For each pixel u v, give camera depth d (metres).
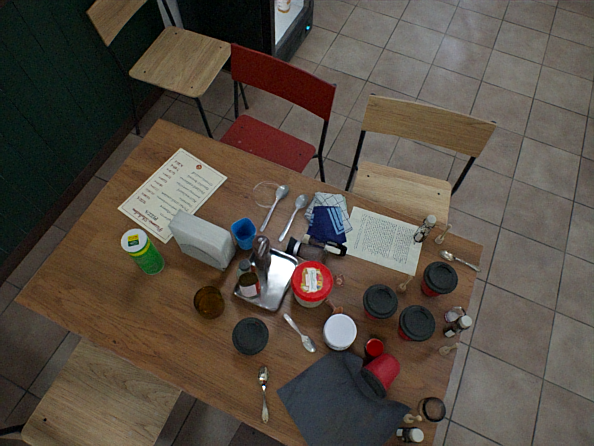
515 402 1.756
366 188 1.712
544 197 2.243
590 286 2.008
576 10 3.005
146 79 1.977
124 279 1.204
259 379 1.078
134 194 1.337
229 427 1.691
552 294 1.985
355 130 2.434
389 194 1.701
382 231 1.293
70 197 2.148
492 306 1.952
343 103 2.531
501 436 1.695
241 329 1.040
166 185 1.356
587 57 2.772
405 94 2.579
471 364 1.826
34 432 1.270
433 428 1.037
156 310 1.163
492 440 1.688
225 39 2.391
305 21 2.624
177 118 2.450
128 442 1.264
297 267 1.110
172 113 2.467
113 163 2.290
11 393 1.733
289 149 1.798
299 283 1.092
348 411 1.050
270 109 2.497
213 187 1.356
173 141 1.442
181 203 1.325
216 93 2.549
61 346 1.827
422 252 1.263
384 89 2.593
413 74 2.661
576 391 1.781
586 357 1.849
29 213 1.938
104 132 2.197
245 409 1.049
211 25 2.348
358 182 1.725
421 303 1.188
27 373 1.771
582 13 2.991
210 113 2.473
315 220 1.271
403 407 1.037
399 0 3.013
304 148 1.802
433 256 1.258
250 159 1.413
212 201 1.332
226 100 2.524
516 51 2.784
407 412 1.039
